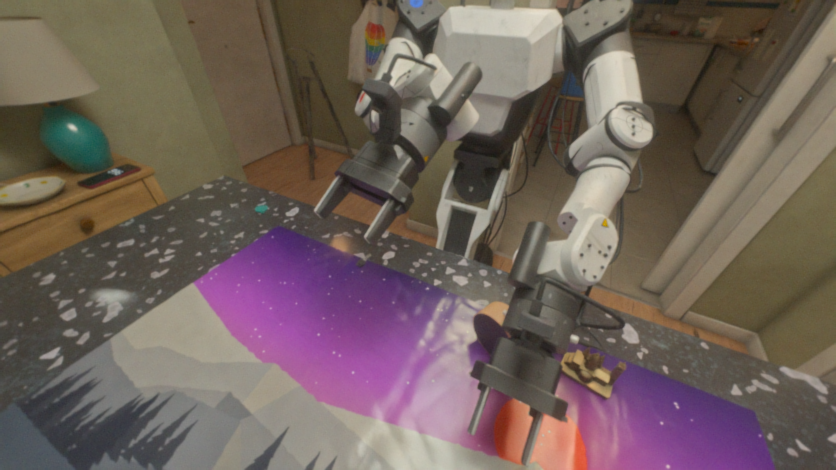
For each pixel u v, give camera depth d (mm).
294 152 3067
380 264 756
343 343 585
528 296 411
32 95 819
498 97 702
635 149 497
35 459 432
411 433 469
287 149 3119
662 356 582
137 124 1239
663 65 4162
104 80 1118
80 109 1086
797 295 1291
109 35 1094
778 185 1116
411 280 716
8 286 673
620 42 581
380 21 2059
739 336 1487
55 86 844
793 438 478
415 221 2081
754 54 2660
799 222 1156
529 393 372
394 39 732
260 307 645
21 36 784
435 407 499
